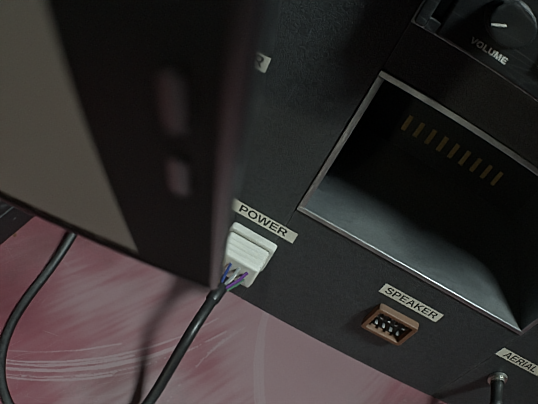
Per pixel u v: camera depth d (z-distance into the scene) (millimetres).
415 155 404
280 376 325
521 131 212
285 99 253
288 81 246
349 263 304
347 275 311
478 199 396
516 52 174
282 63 241
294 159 273
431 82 217
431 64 212
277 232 310
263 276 341
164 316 326
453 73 210
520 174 374
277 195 293
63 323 288
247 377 315
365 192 330
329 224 290
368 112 397
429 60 211
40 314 285
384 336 324
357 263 302
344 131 250
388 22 208
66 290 308
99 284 323
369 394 340
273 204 298
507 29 157
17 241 318
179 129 52
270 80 249
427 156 400
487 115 215
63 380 259
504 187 387
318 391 327
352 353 358
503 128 215
